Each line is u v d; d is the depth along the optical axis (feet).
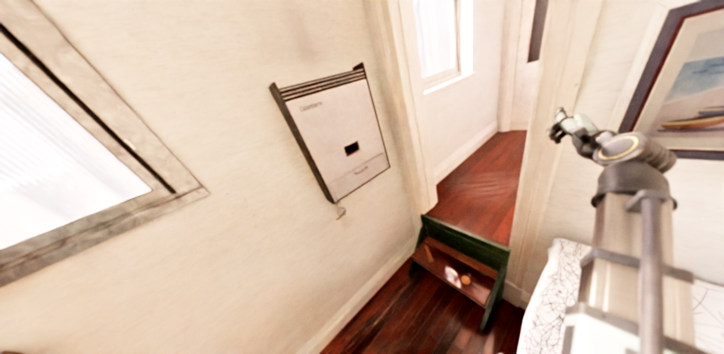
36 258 1.626
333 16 2.756
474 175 5.574
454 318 4.059
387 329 4.245
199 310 2.570
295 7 2.433
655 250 0.689
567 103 1.808
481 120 6.882
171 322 2.402
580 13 1.494
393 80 3.245
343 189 3.189
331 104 2.687
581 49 1.579
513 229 3.052
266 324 3.278
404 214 5.173
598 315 0.728
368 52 3.263
